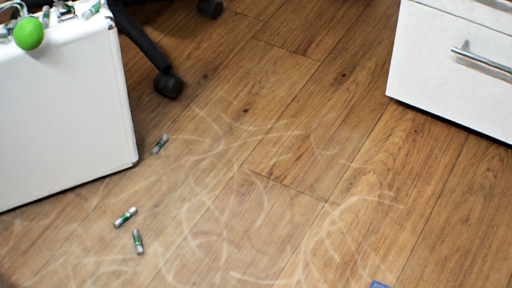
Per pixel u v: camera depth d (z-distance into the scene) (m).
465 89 1.350
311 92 1.547
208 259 1.243
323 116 1.495
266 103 1.522
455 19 1.255
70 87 1.169
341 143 1.441
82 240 1.267
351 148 1.431
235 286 1.204
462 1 1.221
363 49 1.655
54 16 1.127
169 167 1.393
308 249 1.259
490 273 1.219
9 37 1.088
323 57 1.632
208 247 1.261
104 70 1.179
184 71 1.595
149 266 1.231
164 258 1.243
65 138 1.242
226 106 1.515
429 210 1.320
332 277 1.218
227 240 1.272
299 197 1.342
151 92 1.545
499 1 1.178
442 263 1.236
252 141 1.443
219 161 1.405
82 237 1.272
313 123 1.481
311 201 1.336
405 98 1.450
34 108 1.161
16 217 1.301
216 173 1.383
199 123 1.479
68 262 1.233
